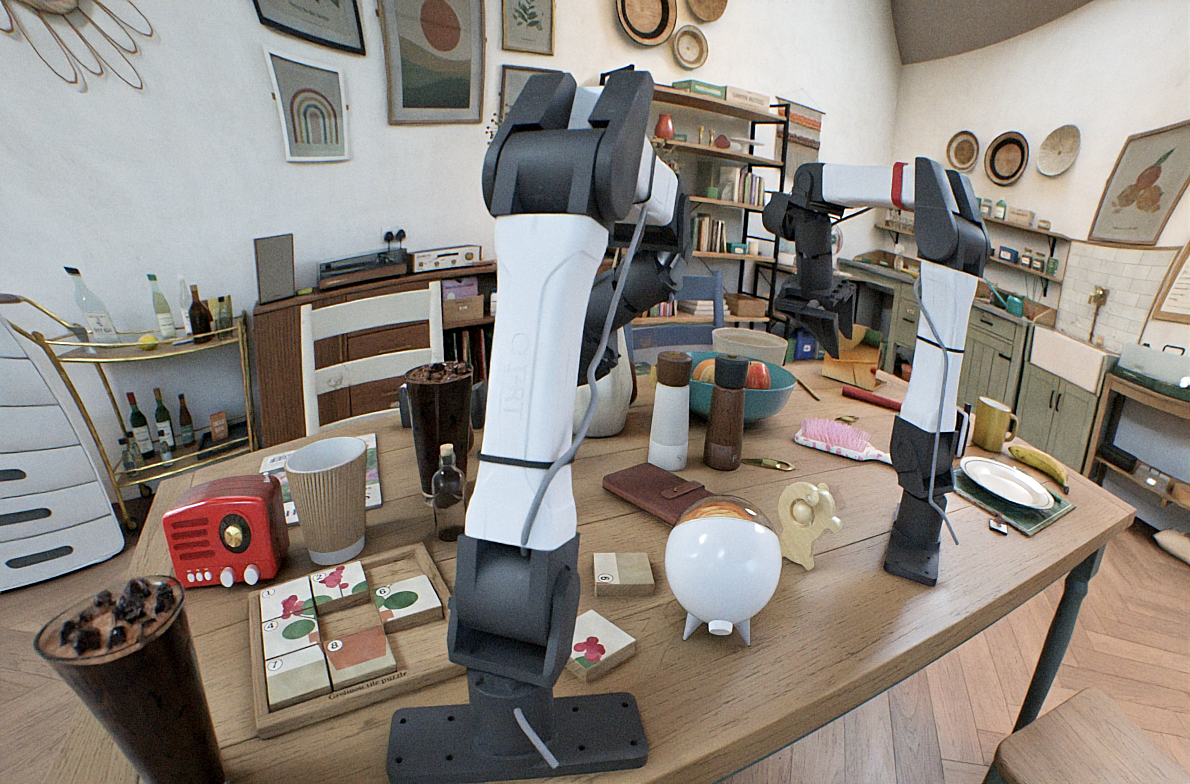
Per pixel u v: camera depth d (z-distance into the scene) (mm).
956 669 1906
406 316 1377
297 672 498
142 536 706
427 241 2919
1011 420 3748
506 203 347
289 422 2531
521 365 376
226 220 2265
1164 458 3156
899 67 3877
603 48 2807
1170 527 3047
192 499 577
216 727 456
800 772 1535
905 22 3605
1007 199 3572
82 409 1962
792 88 3534
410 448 960
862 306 4897
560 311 368
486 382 3080
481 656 443
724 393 899
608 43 2805
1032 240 3522
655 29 2866
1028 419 3599
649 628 625
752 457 1011
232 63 2073
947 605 703
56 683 1477
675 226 569
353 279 2440
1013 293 3791
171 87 2027
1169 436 3099
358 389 2672
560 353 379
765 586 569
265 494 605
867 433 1084
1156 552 2959
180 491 827
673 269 628
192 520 574
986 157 3552
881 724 1687
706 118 3372
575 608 450
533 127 348
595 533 769
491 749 454
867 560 771
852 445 1060
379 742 475
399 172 2625
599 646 573
